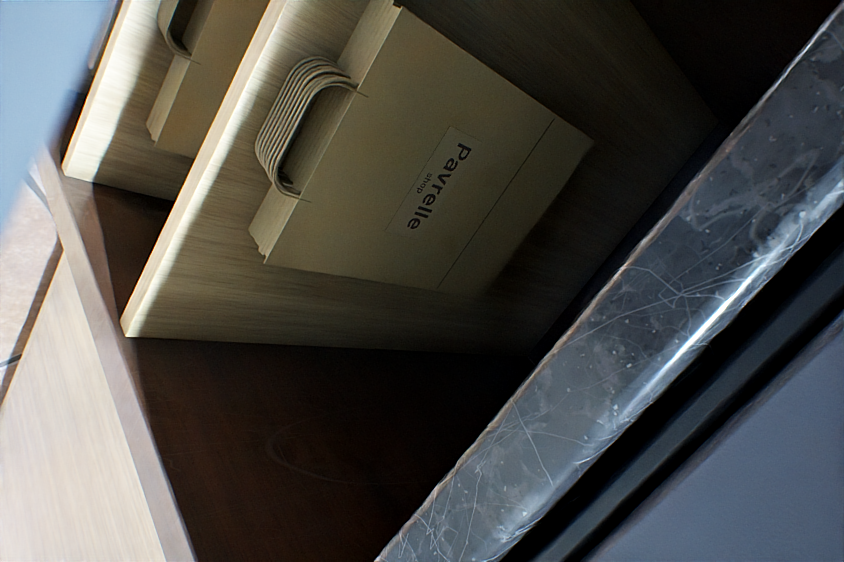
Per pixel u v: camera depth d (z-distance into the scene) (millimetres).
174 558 325
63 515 749
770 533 135
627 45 521
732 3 349
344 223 415
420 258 493
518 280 691
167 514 336
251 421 420
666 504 150
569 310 825
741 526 139
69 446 761
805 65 132
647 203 751
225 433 396
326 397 495
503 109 431
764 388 140
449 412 594
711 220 142
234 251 421
